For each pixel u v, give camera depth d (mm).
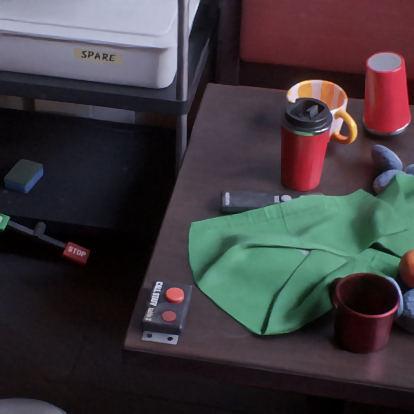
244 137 1866
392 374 1439
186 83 2248
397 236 1627
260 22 2379
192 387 2379
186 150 1831
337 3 2313
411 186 1691
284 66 2505
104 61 2308
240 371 1458
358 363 1453
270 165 1803
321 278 1541
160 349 1464
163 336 1480
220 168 1793
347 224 1669
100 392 2362
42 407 1795
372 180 1778
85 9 2336
